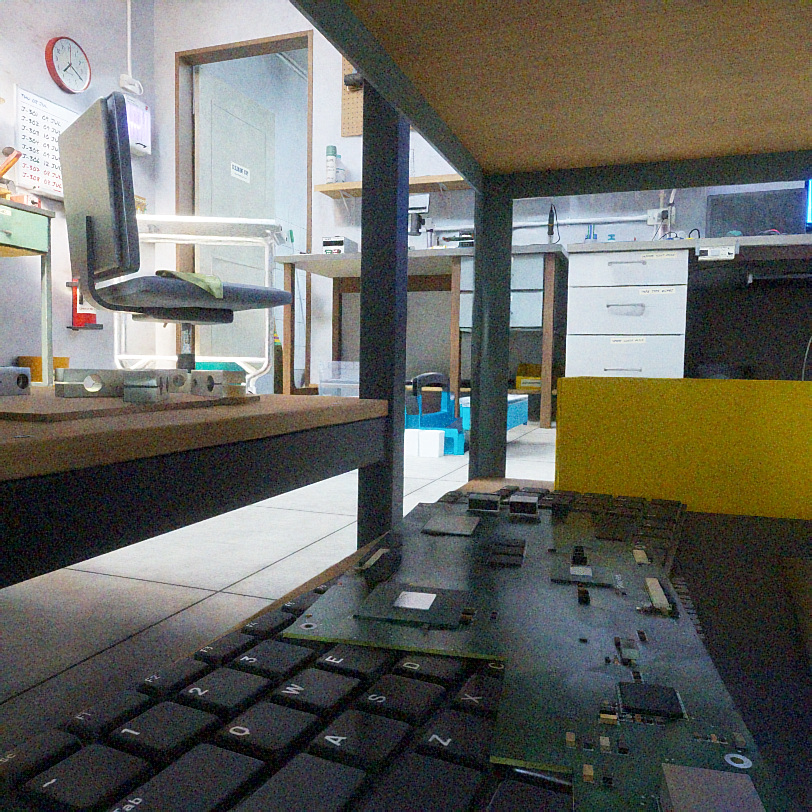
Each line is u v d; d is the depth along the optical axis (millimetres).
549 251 2730
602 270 2700
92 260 1790
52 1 3363
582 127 517
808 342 2915
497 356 660
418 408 1936
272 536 977
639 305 2628
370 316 624
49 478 273
